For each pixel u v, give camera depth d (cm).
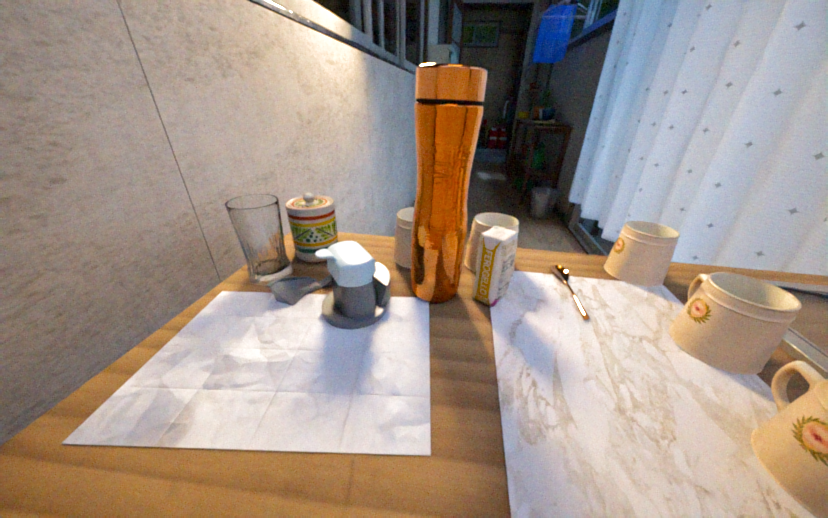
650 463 23.2
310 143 81.2
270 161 65.1
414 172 261.7
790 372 25.2
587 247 209.3
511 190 342.7
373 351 32.6
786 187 79.0
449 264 37.0
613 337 35.7
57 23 30.0
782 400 25.6
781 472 22.1
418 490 21.3
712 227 102.9
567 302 41.6
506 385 29.2
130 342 39.8
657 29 137.4
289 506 20.2
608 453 23.8
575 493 21.3
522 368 31.1
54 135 30.5
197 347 32.4
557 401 27.8
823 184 74.0
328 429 24.9
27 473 21.5
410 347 33.3
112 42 34.7
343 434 24.6
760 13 89.7
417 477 22.0
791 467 21.5
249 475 21.8
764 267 86.4
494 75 605.1
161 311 43.7
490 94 622.3
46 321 31.3
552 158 306.9
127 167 37.5
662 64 128.8
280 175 69.2
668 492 21.5
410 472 22.3
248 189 59.2
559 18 236.1
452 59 283.3
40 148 29.6
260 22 58.0
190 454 22.9
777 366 32.6
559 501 20.8
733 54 96.4
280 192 69.8
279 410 26.2
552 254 54.9
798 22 77.1
